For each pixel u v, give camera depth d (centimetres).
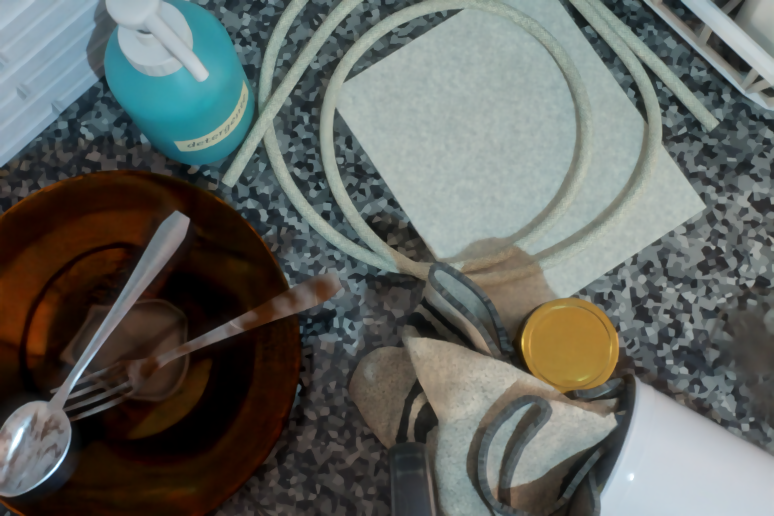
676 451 58.2
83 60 68.4
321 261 69.8
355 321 69.0
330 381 68.3
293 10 72.3
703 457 58.5
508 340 61.4
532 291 68.8
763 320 68.4
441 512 57.1
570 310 60.2
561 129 70.8
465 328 63.9
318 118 71.6
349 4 72.3
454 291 63.5
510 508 55.2
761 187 70.2
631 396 60.6
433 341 60.7
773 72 63.3
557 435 57.1
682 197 69.7
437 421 62.7
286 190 69.9
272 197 70.7
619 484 57.5
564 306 60.2
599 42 72.3
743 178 70.3
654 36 72.3
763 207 69.9
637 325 68.6
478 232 69.6
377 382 65.7
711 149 70.7
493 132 70.8
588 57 71.7
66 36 64.6
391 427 65.0
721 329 68.4
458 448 57.0
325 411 67.9
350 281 69.5
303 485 67.1
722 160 70.6
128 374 65.7
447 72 71.7
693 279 69.1
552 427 56.1
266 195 70.7
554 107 71.1
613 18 71.7
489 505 58.2
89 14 64.6
